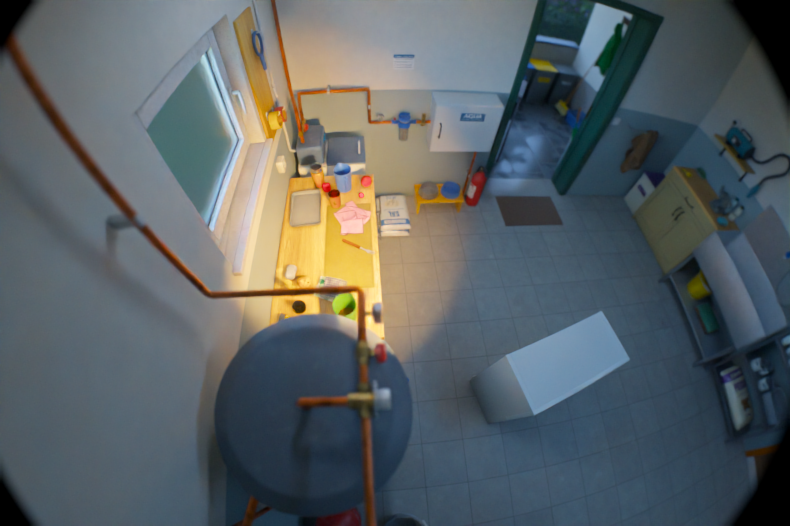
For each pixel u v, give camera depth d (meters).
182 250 0.807
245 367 0.822
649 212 2.855
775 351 1.563
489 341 2.390
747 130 1.743
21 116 0.286
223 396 0.785
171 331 0.729
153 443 0.583
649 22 1.590
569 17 5.053
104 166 0.500
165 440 0.630
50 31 0.294
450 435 2.019
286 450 0.709
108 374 0.488
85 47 0.389
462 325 2.463
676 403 2.027
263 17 1.424
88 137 0.447
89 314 0.459
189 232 0.847
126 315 0.565
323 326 0.894
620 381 2.176
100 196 0.495
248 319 1.276
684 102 2.123
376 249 1.787
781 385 1.432
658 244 2.759
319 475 0.681
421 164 2.857
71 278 0.420
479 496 1.792
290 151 2.140
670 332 2.385
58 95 0.354
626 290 2.634
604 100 2.338
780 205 1.520
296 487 0.663
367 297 1.625
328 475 0.682
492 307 2.548
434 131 2.309
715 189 2.261
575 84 4.184
